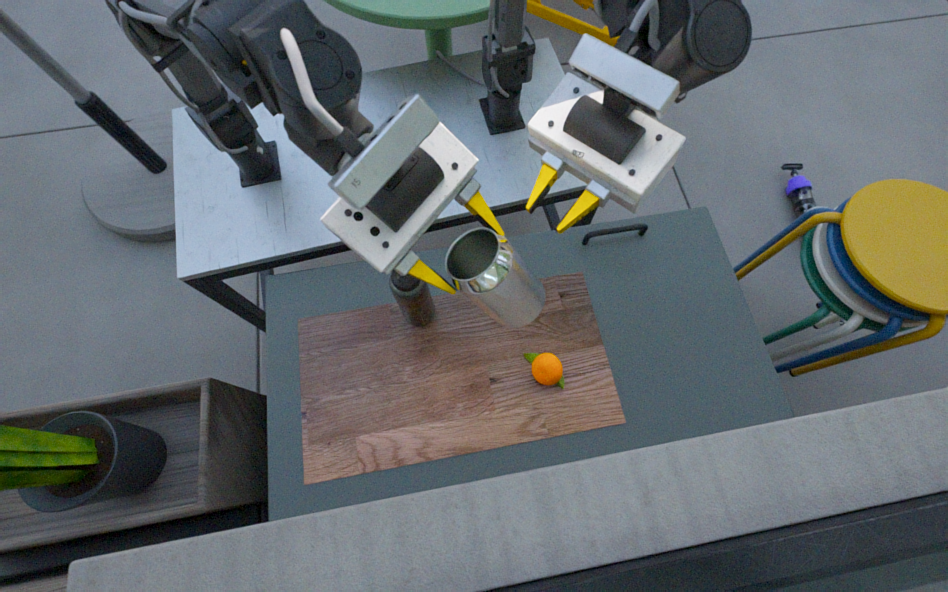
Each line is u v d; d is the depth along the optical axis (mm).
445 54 1180
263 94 331
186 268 808
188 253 819
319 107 280
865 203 871
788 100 1688
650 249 866
